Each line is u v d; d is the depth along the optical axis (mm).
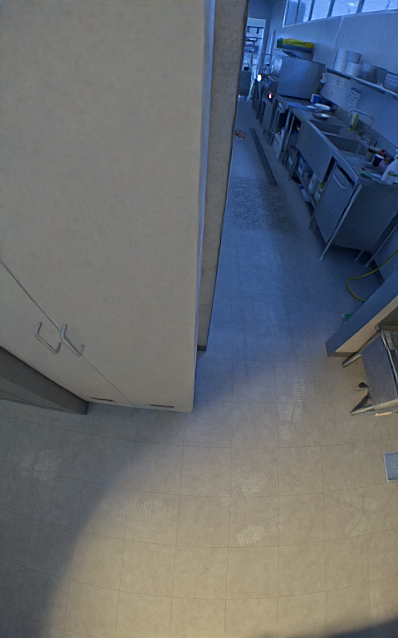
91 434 1374
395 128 1645
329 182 1929
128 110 166
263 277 2066
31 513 1088
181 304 425
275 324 1822
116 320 488
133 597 900
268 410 1485
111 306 443
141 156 204
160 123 177
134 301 425
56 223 275
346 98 2320
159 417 1453
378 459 1285
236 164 3292
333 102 2607
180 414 1467
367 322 1236
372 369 1272
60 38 115
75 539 1042
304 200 2817
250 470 1292
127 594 906
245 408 1492
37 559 955
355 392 1537
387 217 1709
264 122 3902
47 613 802
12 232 285
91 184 230
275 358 1676
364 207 1675
